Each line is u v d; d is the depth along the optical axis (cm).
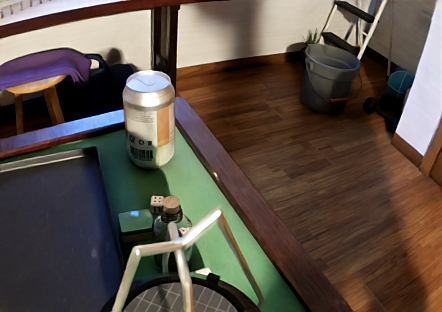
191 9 201.5
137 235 41.6
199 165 53.3
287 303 37.5
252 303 17.3
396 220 150.5
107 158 52.8
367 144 191.4
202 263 40.8
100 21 181.1
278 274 40.4
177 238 11.3
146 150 48.7
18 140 52.4
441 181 167.3
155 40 190.0
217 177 50.1
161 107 45.5
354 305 118.4
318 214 151.1
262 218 45.0
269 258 41.7
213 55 227.7
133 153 49.8
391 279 126.9
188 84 222.9
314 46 214.3
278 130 193.9
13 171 48.3
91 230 42.3
